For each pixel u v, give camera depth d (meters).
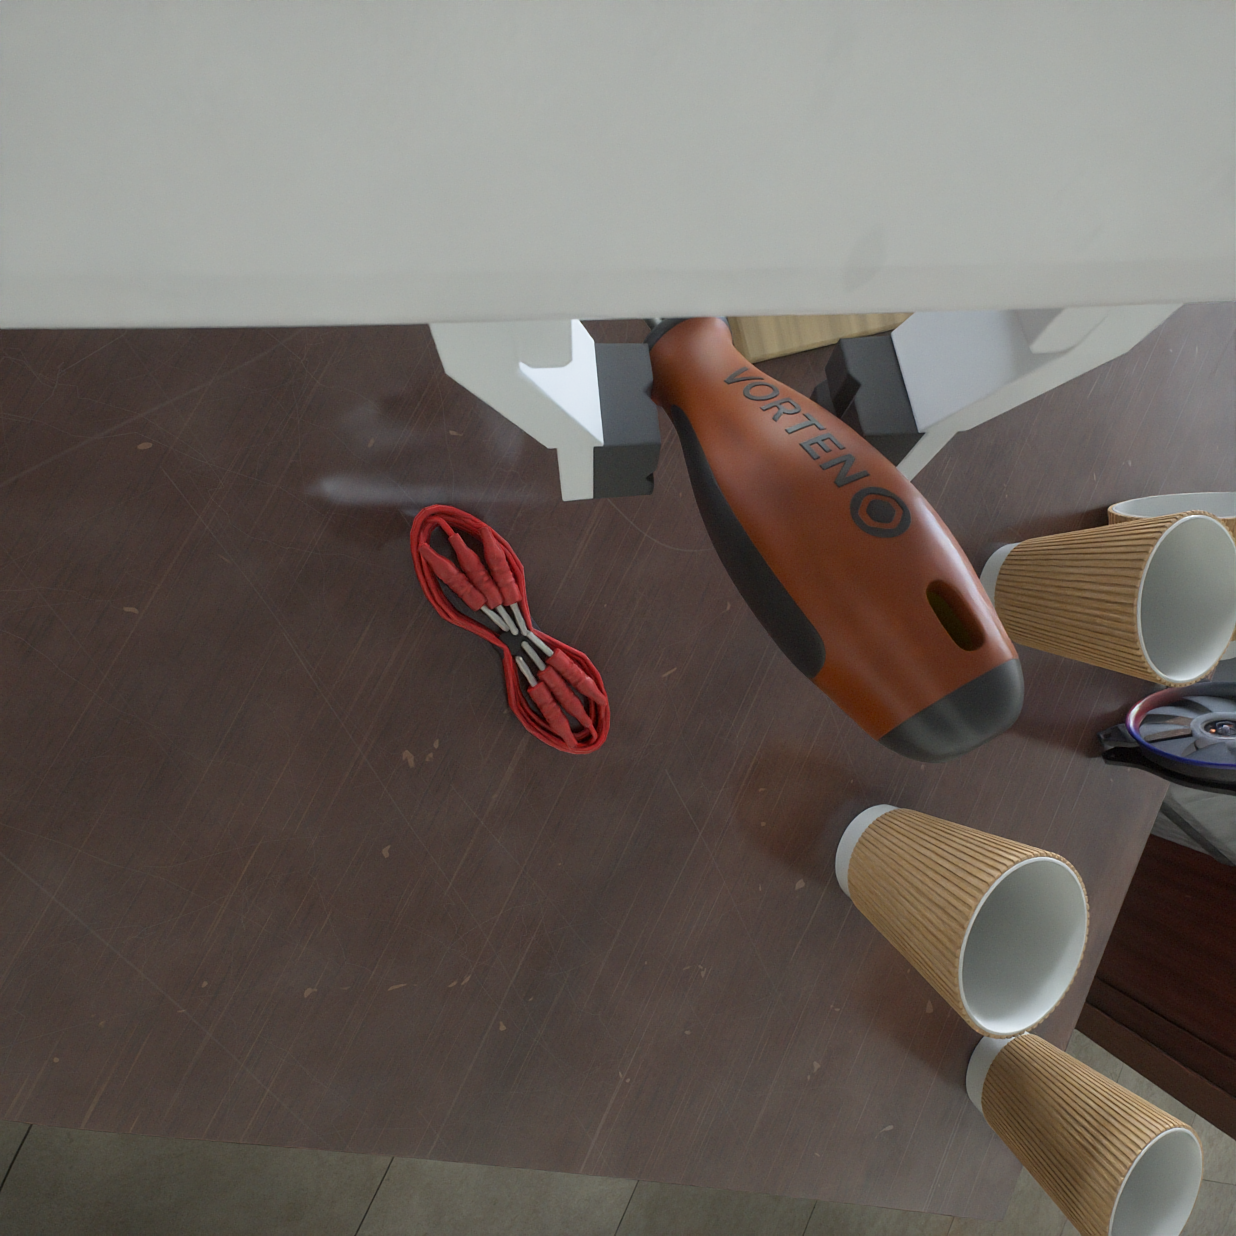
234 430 0.259
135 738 0.256
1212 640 0.373
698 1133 0.389
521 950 0.331
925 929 0.325
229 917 0.276
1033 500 0.452
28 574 0.238
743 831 0.380
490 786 0.316
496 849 0.320
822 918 0.412
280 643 0.273
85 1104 0.262
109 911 0.259
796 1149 0.422
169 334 0.248
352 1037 0.301
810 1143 0.427
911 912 0.336
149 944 0.265
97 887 0.256
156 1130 0.273
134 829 0.259
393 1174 1.211
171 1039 0.272
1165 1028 1.234
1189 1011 1.216
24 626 0.239
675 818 0.360
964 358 0.082
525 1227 1.334
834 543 0.070
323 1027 0.296
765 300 0.050
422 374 0.285
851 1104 0.439
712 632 0.358
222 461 0.258
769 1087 0.408
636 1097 0.368
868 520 0.070
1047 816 0.493
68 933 0.254
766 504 0.076
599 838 0.343
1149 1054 1.220
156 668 0.256
